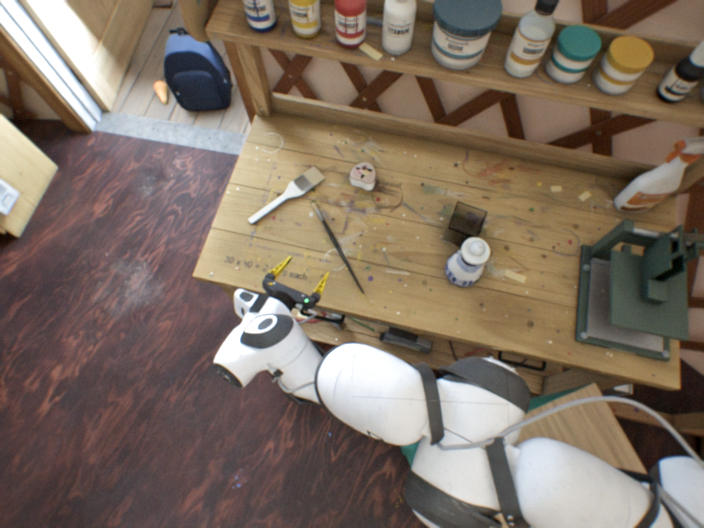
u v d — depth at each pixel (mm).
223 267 1128
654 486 537
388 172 1226
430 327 1073
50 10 1918
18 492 1759
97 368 1929
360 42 889
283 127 1280
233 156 2311
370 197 1199
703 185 1243
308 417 1856
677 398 1880
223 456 1804
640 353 1036
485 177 1220
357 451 1809
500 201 1194
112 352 1953
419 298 1098
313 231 1163
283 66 1695
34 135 2360
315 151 1251
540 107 1385
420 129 1224
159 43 2586
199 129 2365
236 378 819
